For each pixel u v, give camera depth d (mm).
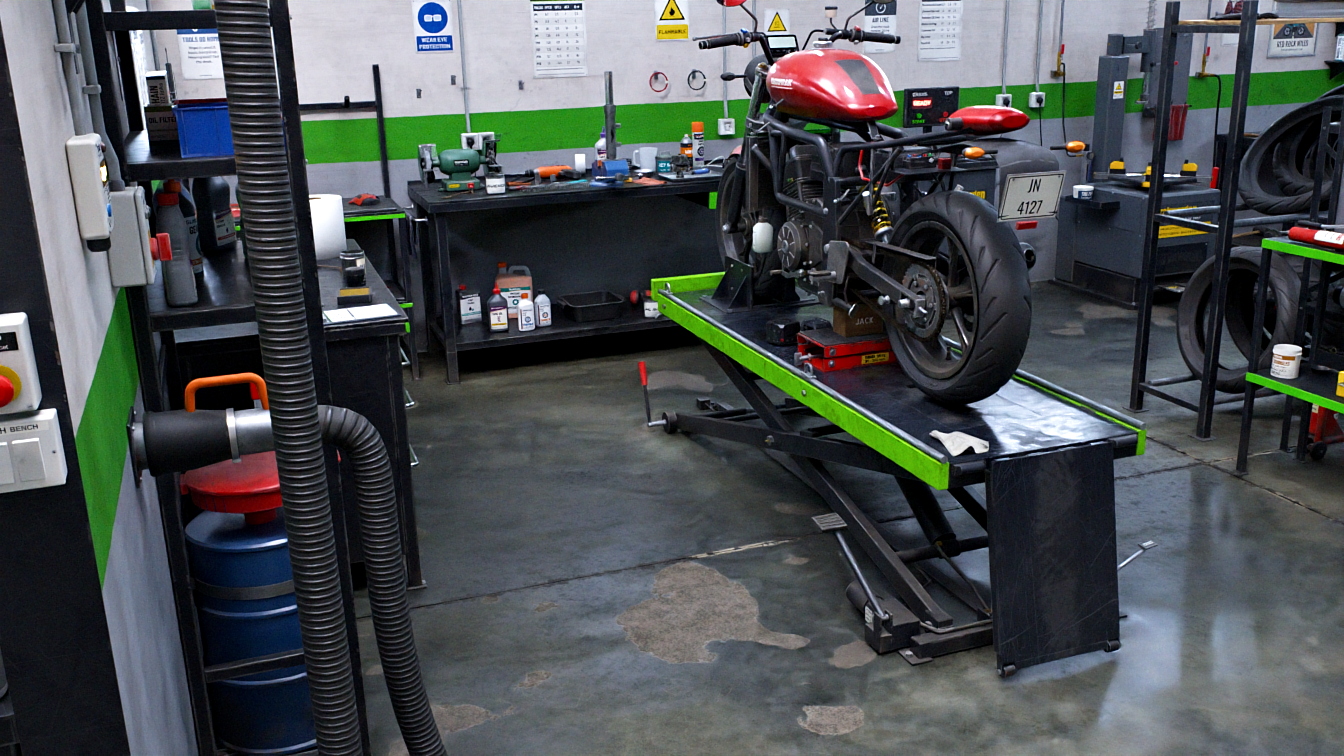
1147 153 7879
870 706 3152
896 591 3764
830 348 3926
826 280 3967
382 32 6045
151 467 2186
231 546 2772
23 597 1533
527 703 3203
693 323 4706
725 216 4995
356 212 5747
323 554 2017
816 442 3923
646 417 5417
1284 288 4904
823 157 3869
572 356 6397
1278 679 3232
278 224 1854
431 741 2599
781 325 4232
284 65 2470
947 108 7042
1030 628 3244
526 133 6430
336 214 4493
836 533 3585
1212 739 2978
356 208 5804
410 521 3795
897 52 7062
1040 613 3251
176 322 2533
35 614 1544
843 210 4019
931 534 3783
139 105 3130
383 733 3085
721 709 3155
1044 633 3261
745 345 4266
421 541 4201
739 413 5299
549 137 6479
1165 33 4901
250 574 2795
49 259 1511
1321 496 4396
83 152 1812
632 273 6850
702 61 6664
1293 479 4556
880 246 3746
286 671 2884
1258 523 4185
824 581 3840
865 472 4723
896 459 3339
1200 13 7734
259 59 1785
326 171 6127
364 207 5829
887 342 3996
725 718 3115
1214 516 4249
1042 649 3264
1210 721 3052
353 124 6113
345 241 4571
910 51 7090
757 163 4370
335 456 2722
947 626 3426
